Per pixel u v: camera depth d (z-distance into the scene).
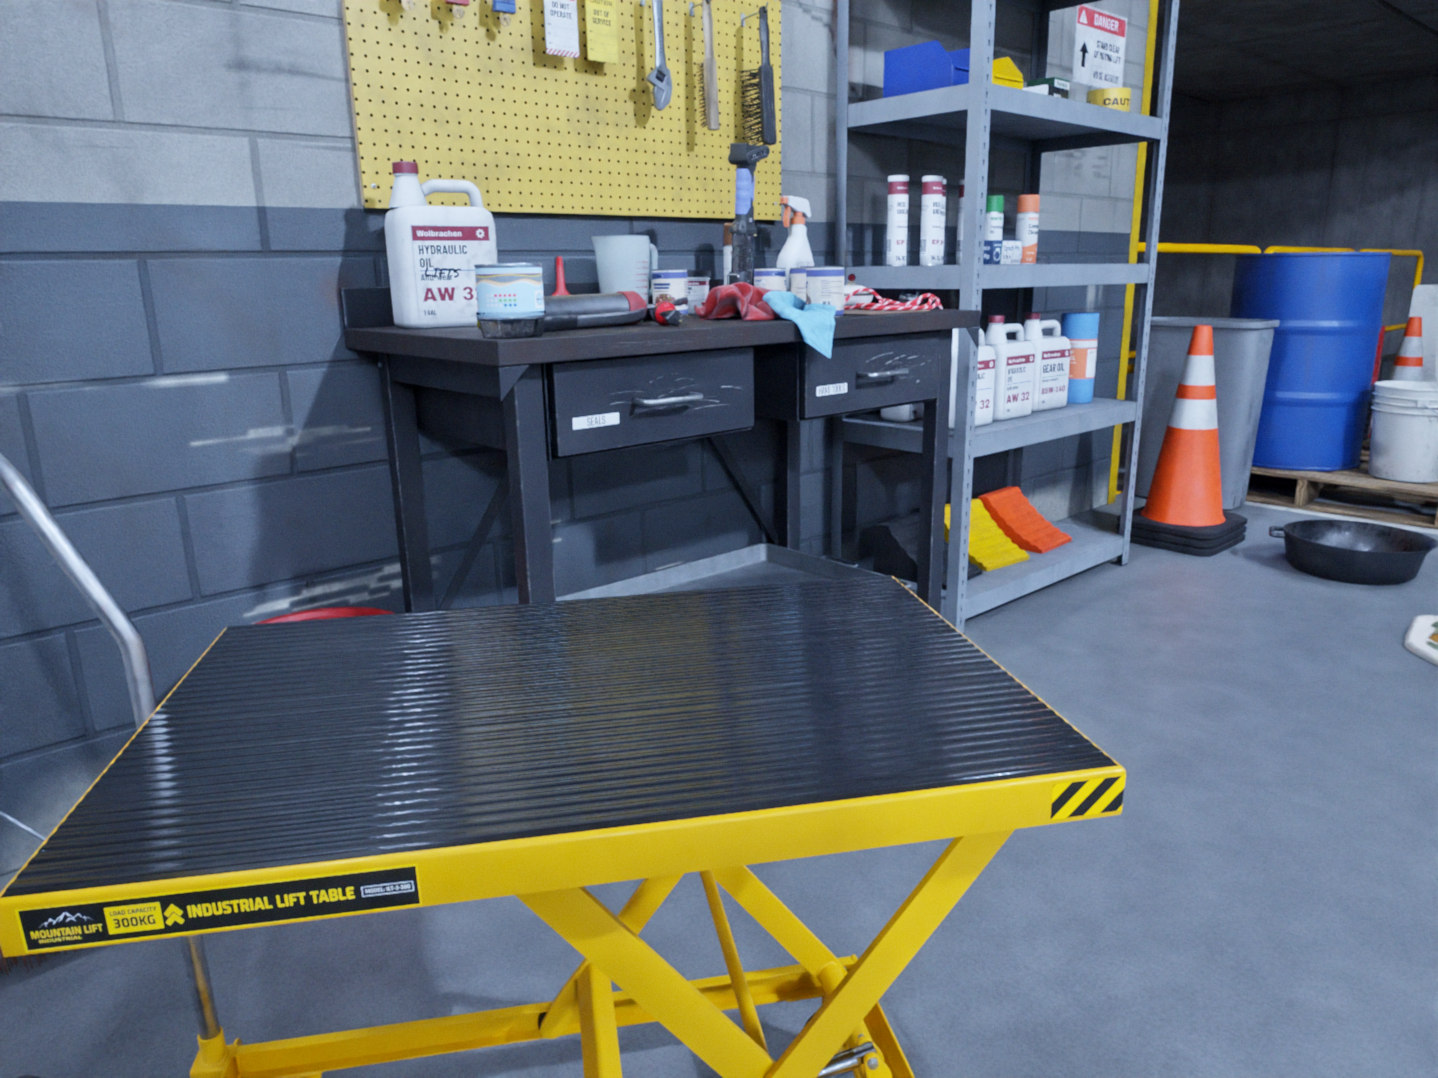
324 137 1.749
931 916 0.717
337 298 1.818
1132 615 2.766
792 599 1.018
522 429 1.500
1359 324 3.828
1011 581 2.773
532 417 1.508
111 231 1.558
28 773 1.621
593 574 2.340
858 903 1.527
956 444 2.501
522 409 1.494
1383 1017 1.268
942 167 2.931
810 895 1.549
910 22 2.719
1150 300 3.009
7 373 1.501
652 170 2.210
